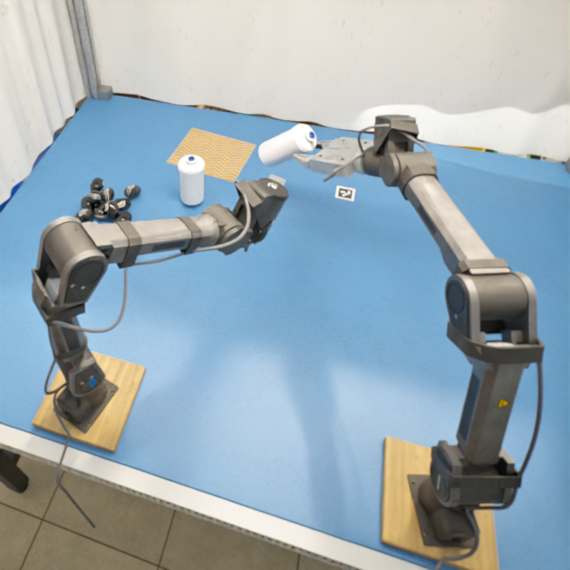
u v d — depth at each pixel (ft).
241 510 2.659
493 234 3.869
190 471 2.791
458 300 2.063
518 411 2.946
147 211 4.180
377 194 4.213
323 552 2.518
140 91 5.327
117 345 3.341
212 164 4.548
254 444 2.876
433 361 3.179
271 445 2.869
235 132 4.863
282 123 4.932
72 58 5.006
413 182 2.571
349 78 4.434
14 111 4.167
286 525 2.604
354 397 3.040
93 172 4.542
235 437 2.907
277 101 4.855
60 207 4.251
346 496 2.676
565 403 2.967
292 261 3.765
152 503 5.302
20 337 3.411
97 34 4.925
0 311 3.560
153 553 4.997
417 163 2.655
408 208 4.089
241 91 4.892
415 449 2.775
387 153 2.842
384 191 4.234
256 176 4.422
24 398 3.115
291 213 4.101
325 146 3.486
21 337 3.410
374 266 3.704
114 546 5.050
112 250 2.163
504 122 4.332
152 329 3.414
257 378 3.146
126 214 4.014
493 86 4.119
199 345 3.318
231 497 2.694
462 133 4.497
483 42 3.876
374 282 3.607
